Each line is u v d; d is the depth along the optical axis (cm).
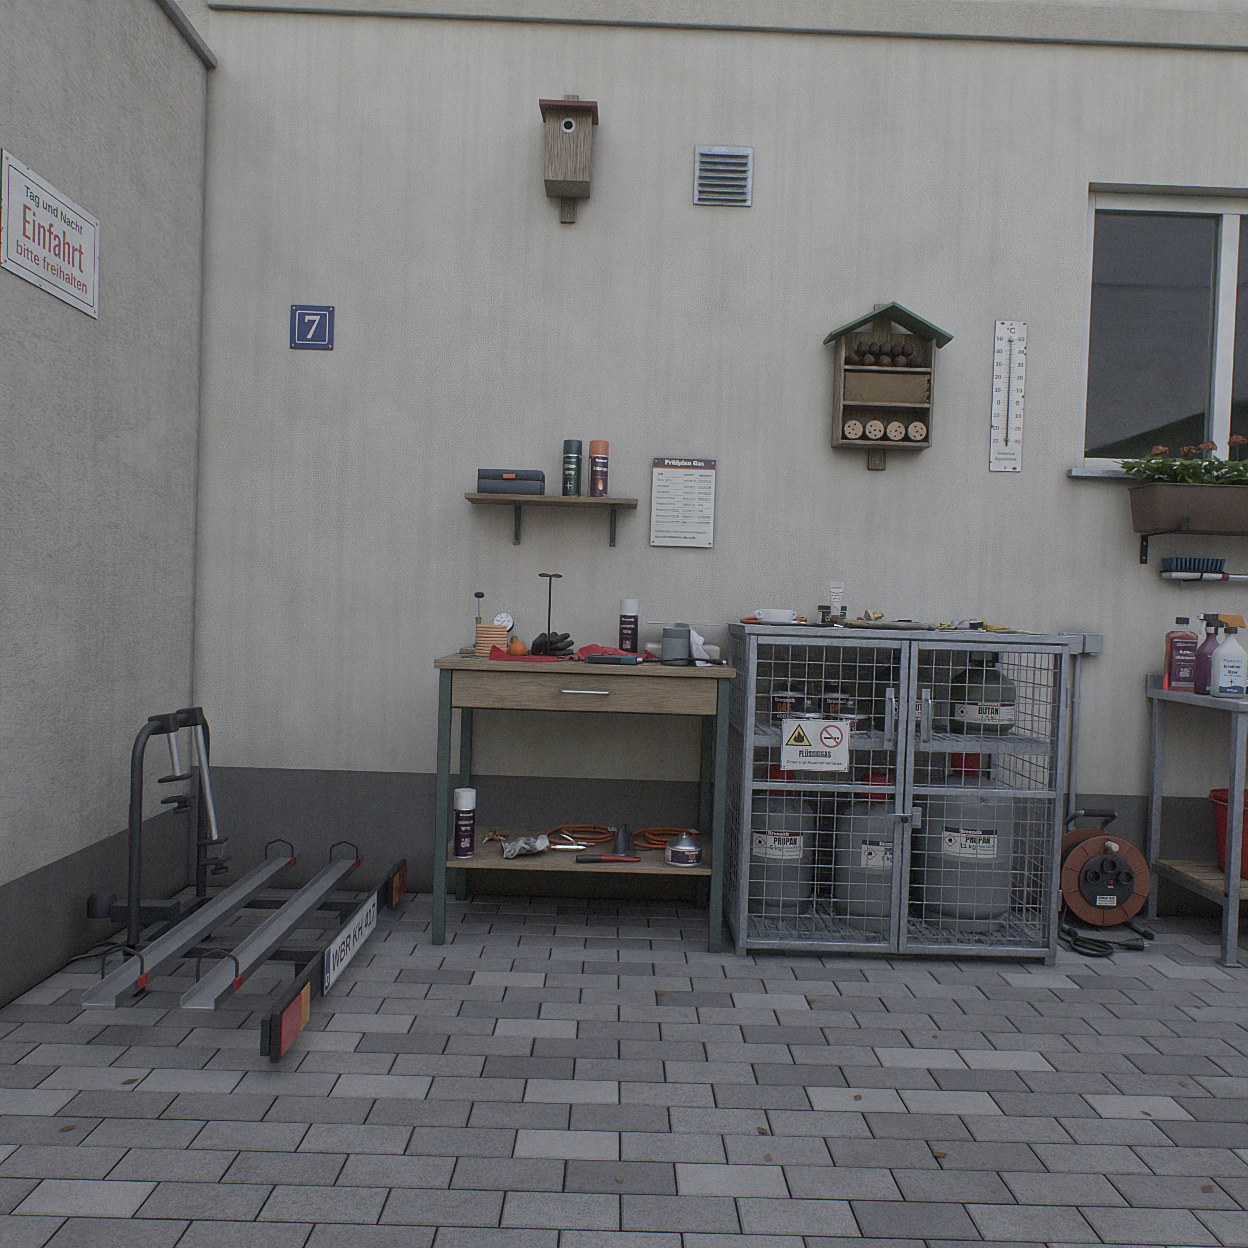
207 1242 151.8
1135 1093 210.1
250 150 331.1
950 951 284.6
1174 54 333.7
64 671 256.1
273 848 336.6
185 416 322.2
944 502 336.4
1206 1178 178.6
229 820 336.2
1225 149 334.7
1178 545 337.6
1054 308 335.3
